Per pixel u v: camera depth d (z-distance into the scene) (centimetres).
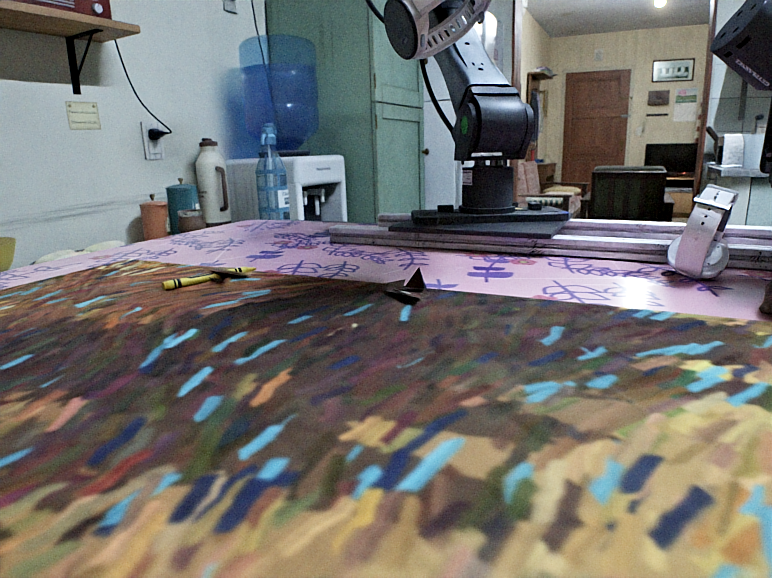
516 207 66.8
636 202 403.1
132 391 25.2
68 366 28.6
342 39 180.0
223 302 40.4
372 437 20.6
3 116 115.2
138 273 52.0
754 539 14.1
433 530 15.3
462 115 59.0
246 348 30.6
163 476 18.3
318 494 17.2
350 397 24.0
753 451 18.3
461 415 22.0
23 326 36.0
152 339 32.6
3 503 16.8
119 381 26.4
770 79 40.2
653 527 14.9
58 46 124.7
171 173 161.8
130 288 45.9
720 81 220.0
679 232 59.9
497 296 39.5
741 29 38.8
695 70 663.8
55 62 124.6
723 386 23.5
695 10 576.4
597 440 19.7
